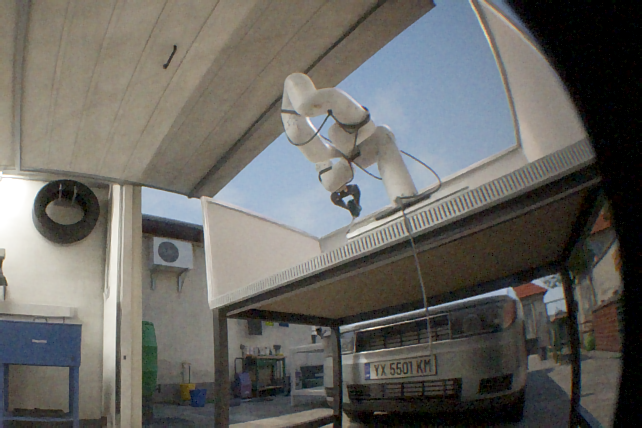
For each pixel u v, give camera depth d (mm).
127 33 965
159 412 3853
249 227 1562
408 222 464
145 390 2925
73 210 2649
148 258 5360
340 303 1236
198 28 916
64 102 1415
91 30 935
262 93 1285
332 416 1503
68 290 2509
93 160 2000
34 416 1885
